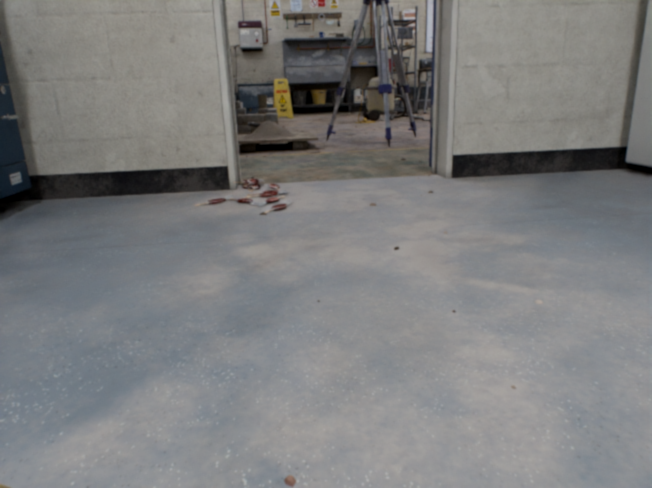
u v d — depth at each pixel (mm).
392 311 853
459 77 1983
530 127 2074
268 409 599
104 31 1800
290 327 808
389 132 3312
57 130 1881
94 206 1792
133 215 1631
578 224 1341
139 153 1937
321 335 778
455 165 2087
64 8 1765
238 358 718
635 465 491
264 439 547
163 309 894
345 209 1608
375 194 1825
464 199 1691
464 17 1918
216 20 1829
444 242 1226
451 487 472
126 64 1840
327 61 9460
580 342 728
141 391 646
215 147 1961
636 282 939
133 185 1970
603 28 1987
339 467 502
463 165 2091
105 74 1842
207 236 1353
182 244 1288
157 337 790
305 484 482
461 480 480
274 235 1340
